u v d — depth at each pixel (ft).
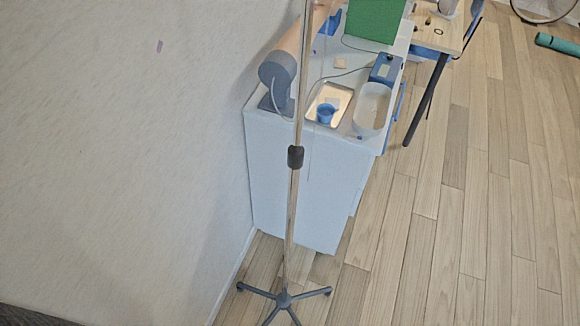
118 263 2.244
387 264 5.531
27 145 1.340
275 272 5.348
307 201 4.422
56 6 1.269
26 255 1.477
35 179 1.427
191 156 2.814
